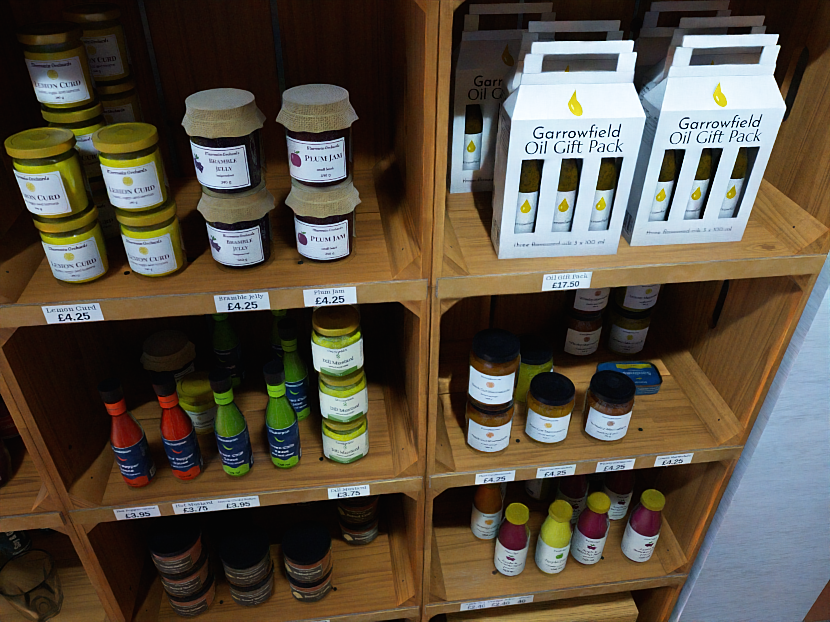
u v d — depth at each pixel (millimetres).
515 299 1223
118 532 1098
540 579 1237
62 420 912
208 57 910
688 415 1097
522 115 720
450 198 954
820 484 1139
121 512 940
